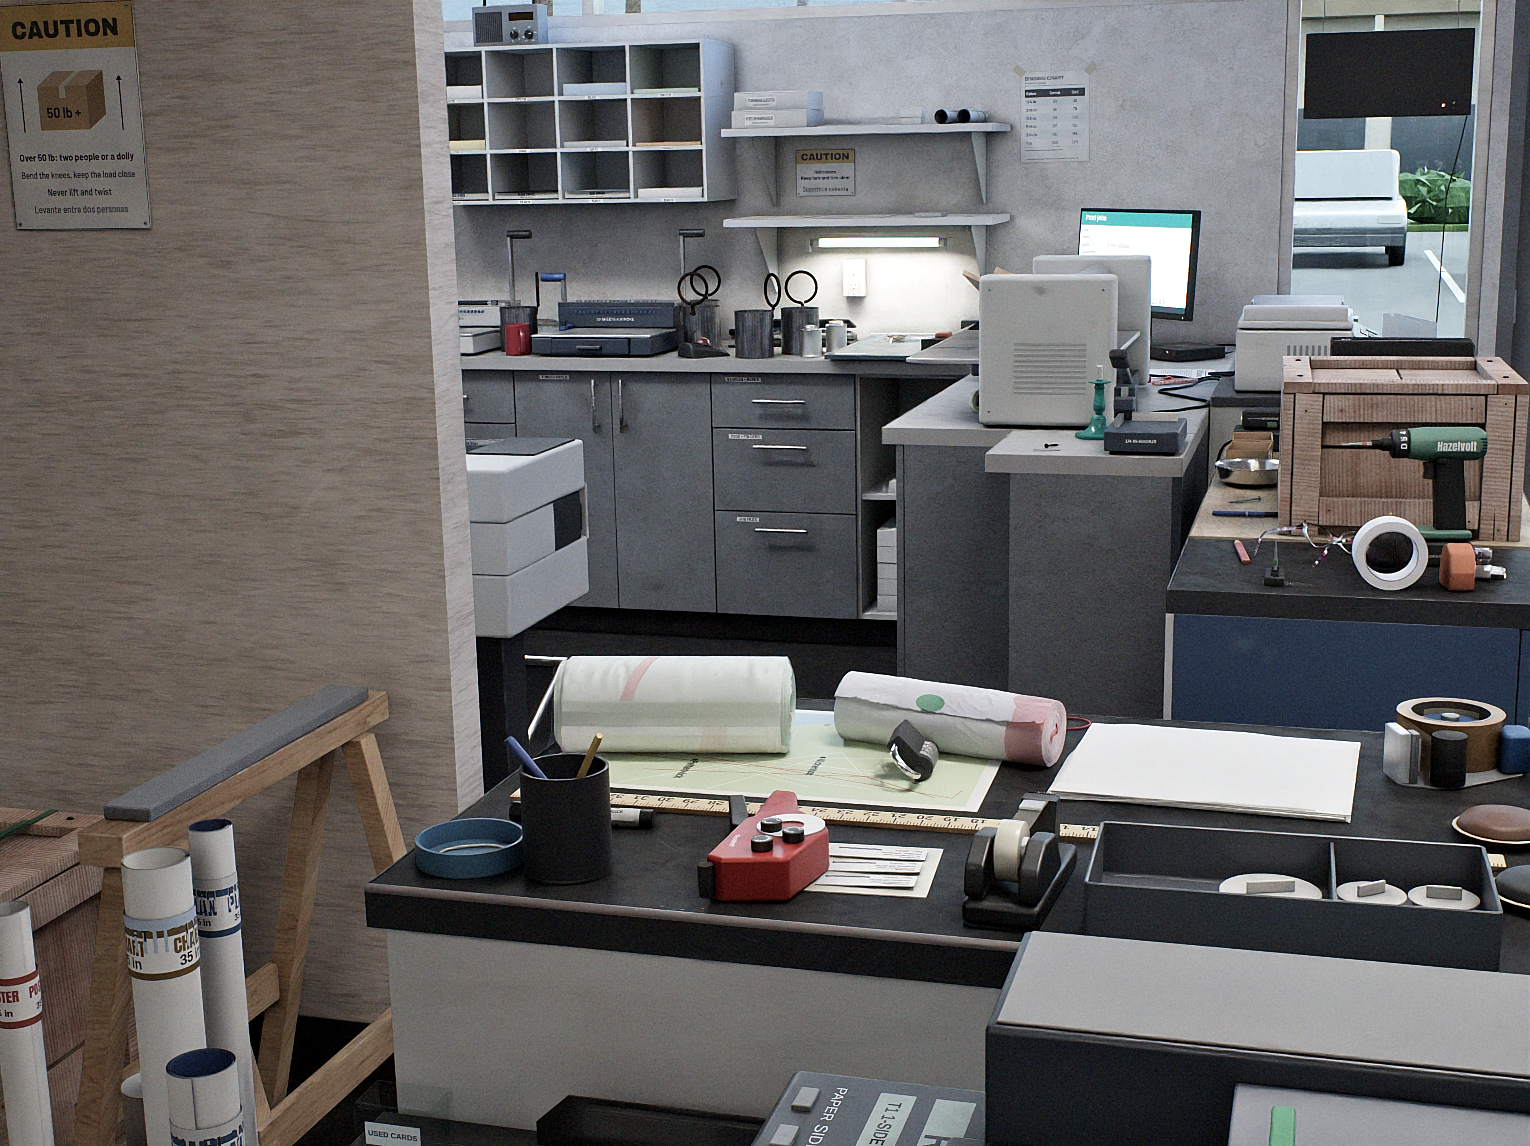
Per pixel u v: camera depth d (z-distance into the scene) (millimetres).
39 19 3084
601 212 6673
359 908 3271
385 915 1696
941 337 5797
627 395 6157
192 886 1708
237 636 3225
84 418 3218
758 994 1626
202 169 3064
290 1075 3348
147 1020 1700
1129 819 1824
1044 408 4354
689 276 6634
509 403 6274
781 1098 1080
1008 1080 929
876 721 2038
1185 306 5727
